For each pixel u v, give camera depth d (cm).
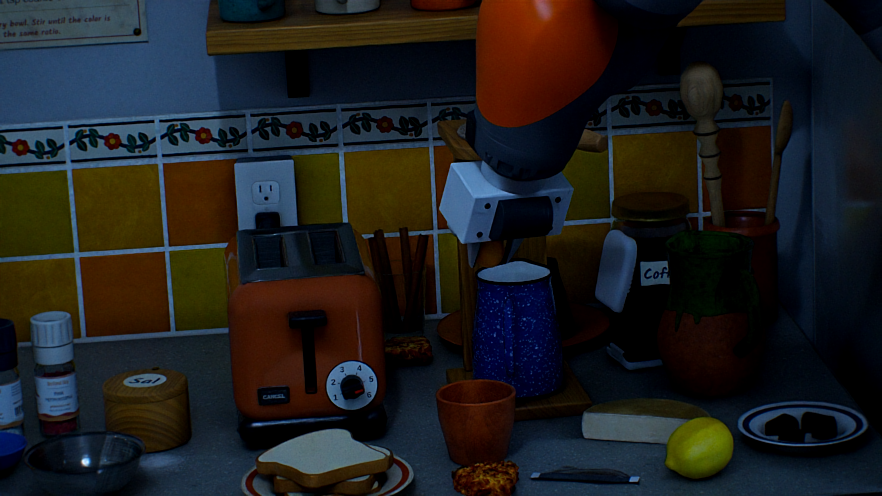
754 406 267.3
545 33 216.5
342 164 299.8
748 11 276.6
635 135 301.4
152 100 297.0
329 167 299.6
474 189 229.7
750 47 300.8
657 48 224.1
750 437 257.8
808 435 256.1
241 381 258.4
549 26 216.3
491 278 272.7
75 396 267.9
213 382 284.7
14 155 296.3
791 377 276.3
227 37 273.1
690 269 267.2
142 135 296.9
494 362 267.4
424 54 298.0
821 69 292.8
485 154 227.8
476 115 227.5
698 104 286.8
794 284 308.8
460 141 262.3
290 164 294.9
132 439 252.5
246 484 245.8
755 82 300.9
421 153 300.0
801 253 307.9
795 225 306.9
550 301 268.1
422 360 286.0
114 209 298.9
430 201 301.6
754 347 269.1
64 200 298.2
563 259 304.7
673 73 300.2
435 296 304.7
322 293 256.6
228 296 259.6
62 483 244.0
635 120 300.9
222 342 299.8
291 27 273.4
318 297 256.4
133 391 261.3
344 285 257.2
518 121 223.0
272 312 255.9
